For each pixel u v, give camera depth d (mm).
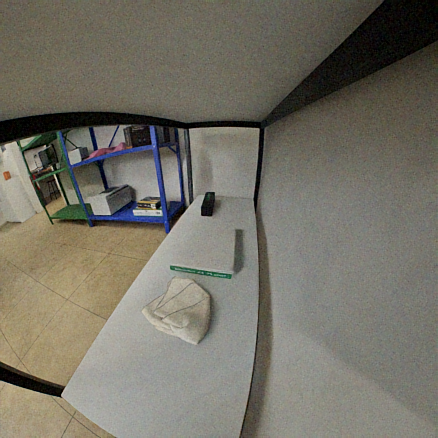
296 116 280
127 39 71
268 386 275
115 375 301
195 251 579
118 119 364
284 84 167
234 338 355
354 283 122
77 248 1225
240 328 373
